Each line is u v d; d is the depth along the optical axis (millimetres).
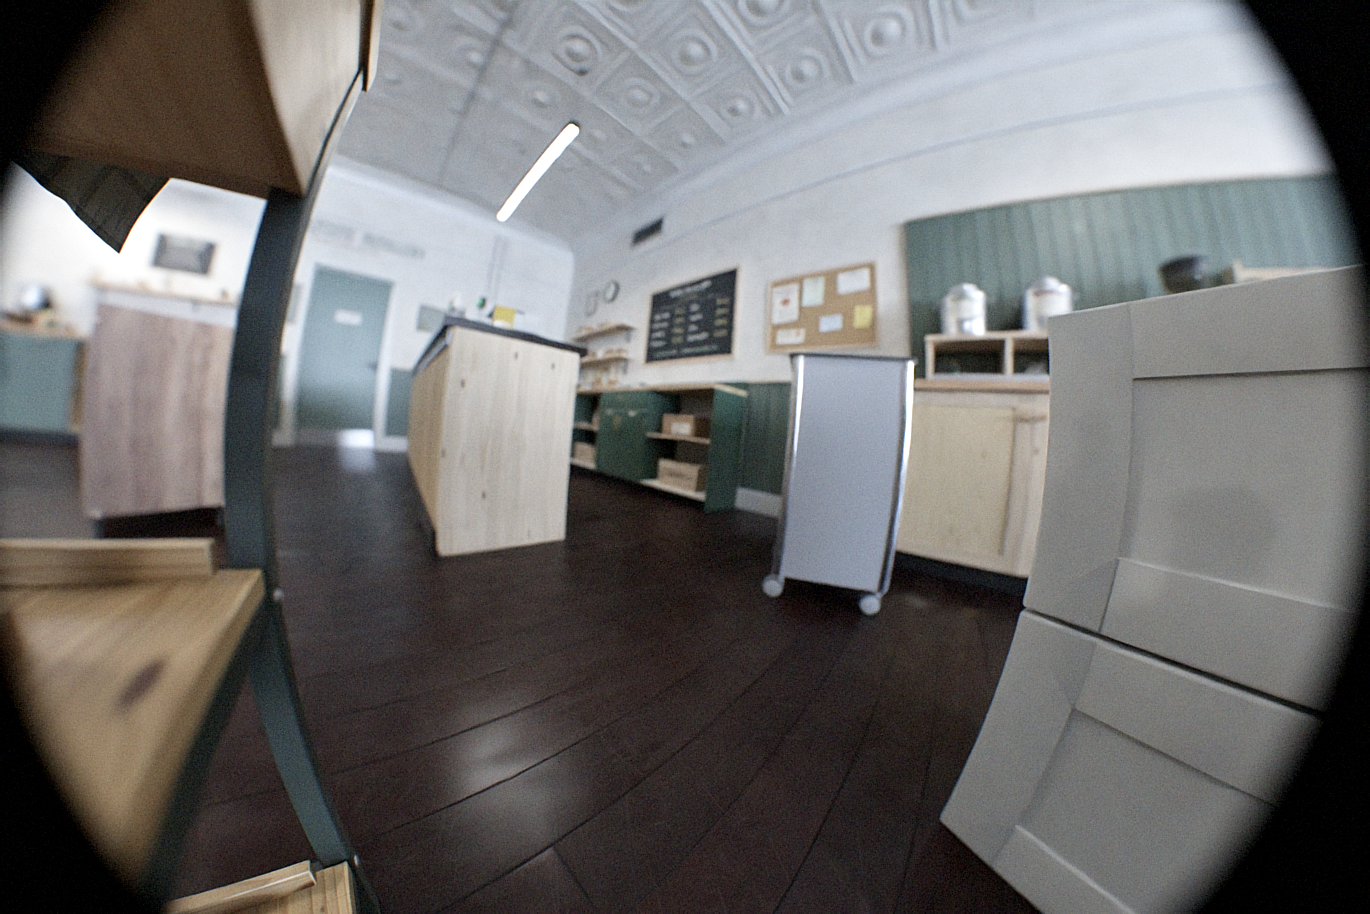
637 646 764
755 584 1185
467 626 724
